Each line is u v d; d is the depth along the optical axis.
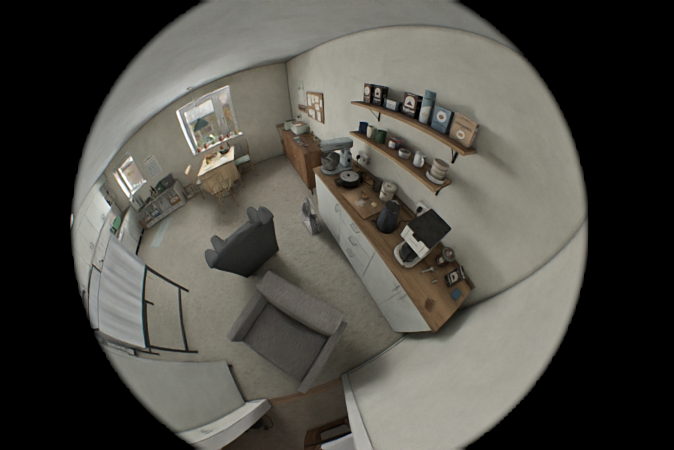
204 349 1.171
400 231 1.172
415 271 0.965
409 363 0.733
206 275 1.827
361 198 1.369
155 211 2.367
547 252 0.219
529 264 0.350
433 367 0.504
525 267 0.379
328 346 0.903
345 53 0.902
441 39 0.247
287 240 2.202
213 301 1.606
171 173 2.394
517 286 0.415
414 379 0.506
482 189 0.599
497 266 0.593
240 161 2.895
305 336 1.060
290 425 0.693
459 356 0.424
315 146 2.183
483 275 0.712
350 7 0.221
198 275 1.814
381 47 0.604
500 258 0.566
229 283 1.784
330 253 2.068
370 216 1.257
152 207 2.244
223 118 2.456
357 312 1.597
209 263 0.983
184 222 2.485
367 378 0.844
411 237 0.811
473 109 0.425
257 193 2.866
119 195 1.386
